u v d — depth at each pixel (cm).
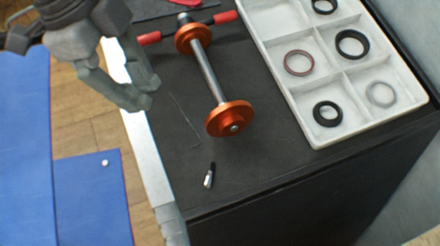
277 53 77.3
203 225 61.9
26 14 163.4
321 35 80.6
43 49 95.1
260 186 61.7
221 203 59.7
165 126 67.3
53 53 41.9
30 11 180.0
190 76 72.9
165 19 79.2
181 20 73.9
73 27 40.1
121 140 152.1
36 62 92.9
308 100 72.5
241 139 67.6
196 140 66.6
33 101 87.5
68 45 40.6
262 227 74.9
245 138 67.7
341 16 83.9
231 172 64.4
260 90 72.9
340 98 73.4
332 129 70.0
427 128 72.9
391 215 108.6
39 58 93.6
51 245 72.0
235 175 64.2
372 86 75.5
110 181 141.9
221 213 61.2
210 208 59.1
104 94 46.3
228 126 63.3
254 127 69.0
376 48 80.3
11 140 82.0
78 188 139.1
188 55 75.3
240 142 67.3
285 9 83.3
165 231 74.7
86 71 42.9
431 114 71.6
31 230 72.9
